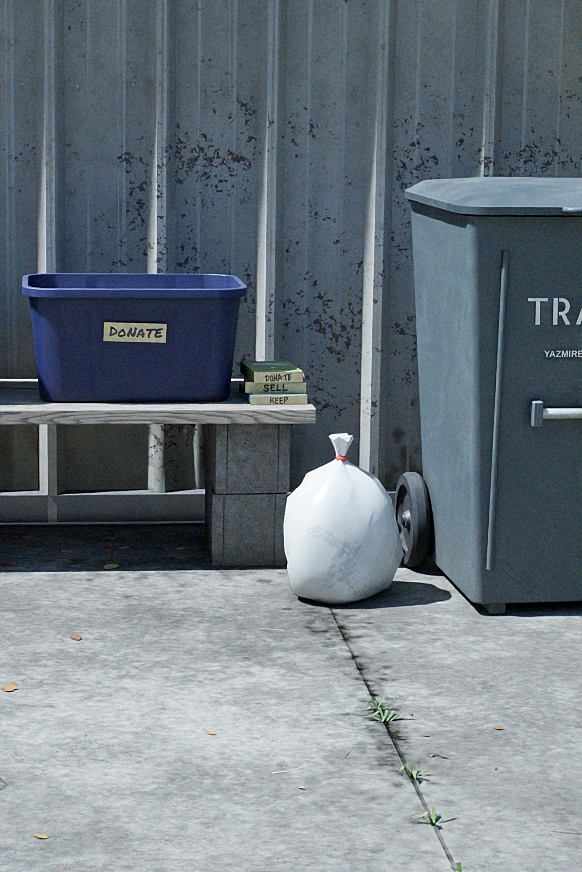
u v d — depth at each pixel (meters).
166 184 5.505
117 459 5.659
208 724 3.955
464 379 4.689
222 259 5.592
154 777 3.653
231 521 5.200
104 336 5.097
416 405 5.726
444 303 4.836
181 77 5.489
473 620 4.741
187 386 5.168
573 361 4.659
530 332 4.625
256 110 5.527
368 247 5.614
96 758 3.749
